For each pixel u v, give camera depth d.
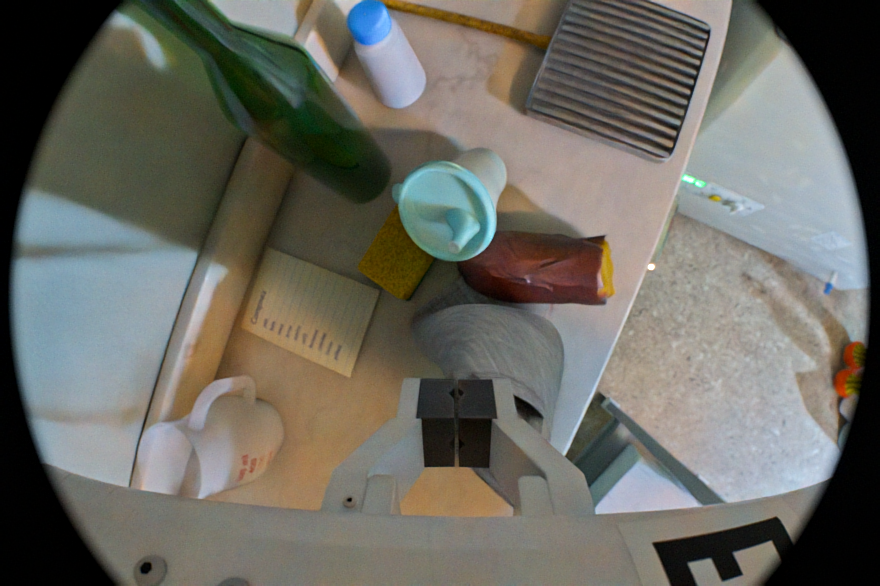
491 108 0.392
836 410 1.015
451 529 0.057
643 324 1.161
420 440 0.092
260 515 0.059
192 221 0.352
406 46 0.347
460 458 0.096
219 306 0.403
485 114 0.393
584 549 0.052
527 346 0.213
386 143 0.412
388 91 0.382
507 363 0.161
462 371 0.119
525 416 0.182
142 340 0.346
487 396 0.096
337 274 0.411
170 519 0.056
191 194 0.339
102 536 0.051
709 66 0.349
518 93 0.387
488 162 0.331
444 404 0.094
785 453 1.048
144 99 0.258
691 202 1.023
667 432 1.130
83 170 0.236
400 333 0.399
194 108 0.303
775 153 0.651
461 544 0.054
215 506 0.060
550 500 0.068
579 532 0.055
